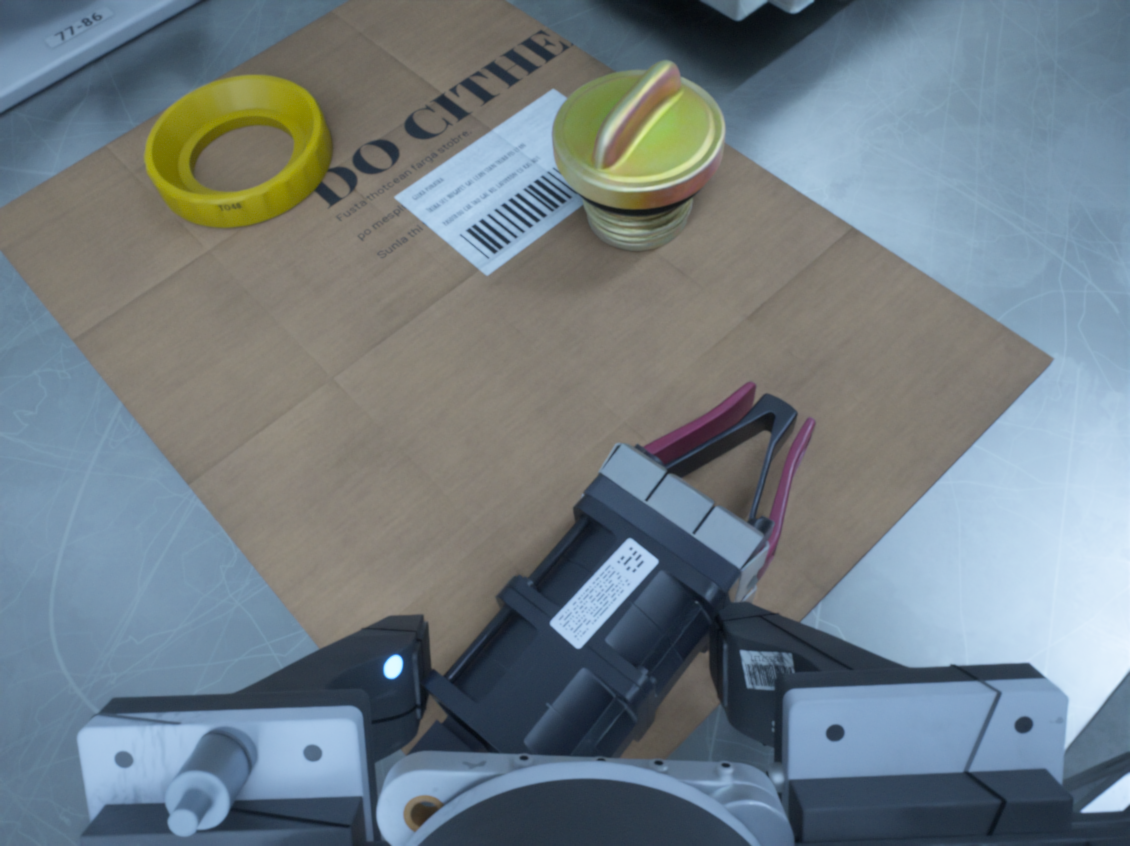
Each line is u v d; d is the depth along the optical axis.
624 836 0.104
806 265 0.298
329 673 0.183
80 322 0.307
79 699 0.247
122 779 0.143
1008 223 0.306
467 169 0.330
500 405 0.280
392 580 0.254
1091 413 0.269
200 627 0.255
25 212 0.334
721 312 0.291
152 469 0.281
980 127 0.329
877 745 0.143
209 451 0.278
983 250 0.301
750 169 0.321
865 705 0.142
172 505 0.274
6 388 0.300
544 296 0.299
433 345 0.292
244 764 0.137
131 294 0.311
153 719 0.143
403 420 0.279
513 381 0.284
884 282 0.293
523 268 0.305
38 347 0.308
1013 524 0.254
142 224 0.327
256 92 0.344
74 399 0.296
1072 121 0.327
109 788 0.143
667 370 0.282
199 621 0.256
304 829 0.136
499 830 0.107
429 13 0.375
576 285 0.300
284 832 0.136
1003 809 0.136
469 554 0.256
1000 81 0.340
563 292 0.299
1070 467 0.261
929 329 0.283
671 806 0.112
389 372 0.288
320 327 0.299
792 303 0.291
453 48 0.363
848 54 0.352
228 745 0.137
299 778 0.143
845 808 0.136
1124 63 0.340
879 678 0.148
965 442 0.263
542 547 0.256
